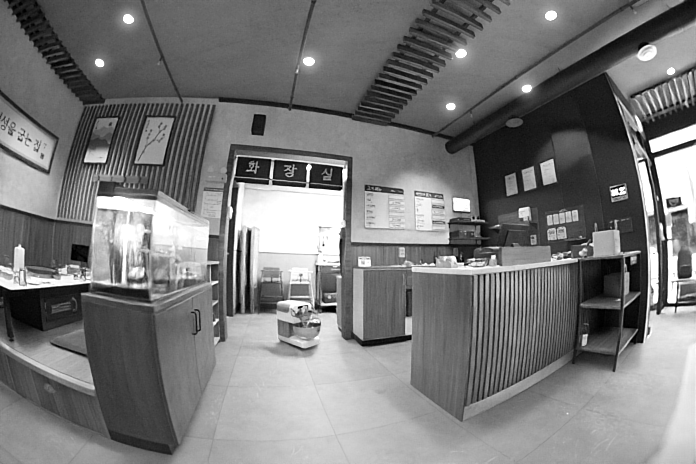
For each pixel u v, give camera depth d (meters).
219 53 1.983
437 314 1.513
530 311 1.439
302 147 3.060
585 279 1.805
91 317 0.608
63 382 0.430
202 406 1.098
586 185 2.237
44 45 0.737
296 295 4.665
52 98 1.240
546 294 1.528
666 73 1.372
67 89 1.472
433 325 1.538
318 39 2.000
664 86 1.573
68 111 1.619
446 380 1.331
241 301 3.866
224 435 0.890
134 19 1.212
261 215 4.662
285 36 1.920
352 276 3.040
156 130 2.358
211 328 1.627
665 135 2.099
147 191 0.837
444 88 2.722
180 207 1.144
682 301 1.726
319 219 5.067
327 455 0.885
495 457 0.770
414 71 2.332
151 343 0.713
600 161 2.057
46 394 0.341
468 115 3.267
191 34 1.644
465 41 1.884
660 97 1.787
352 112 3.311
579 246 1.808
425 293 1.663
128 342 0.668
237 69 2.272
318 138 3.153
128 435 0.535
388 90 2.735
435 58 2.167
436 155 3.796
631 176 1.709
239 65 2.216
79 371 0.565
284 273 4.652
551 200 2.696
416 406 1.369
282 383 1.634
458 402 1.195
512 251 1.432
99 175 1.982
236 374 1.654
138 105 2.277
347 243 3.064
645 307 1.437
